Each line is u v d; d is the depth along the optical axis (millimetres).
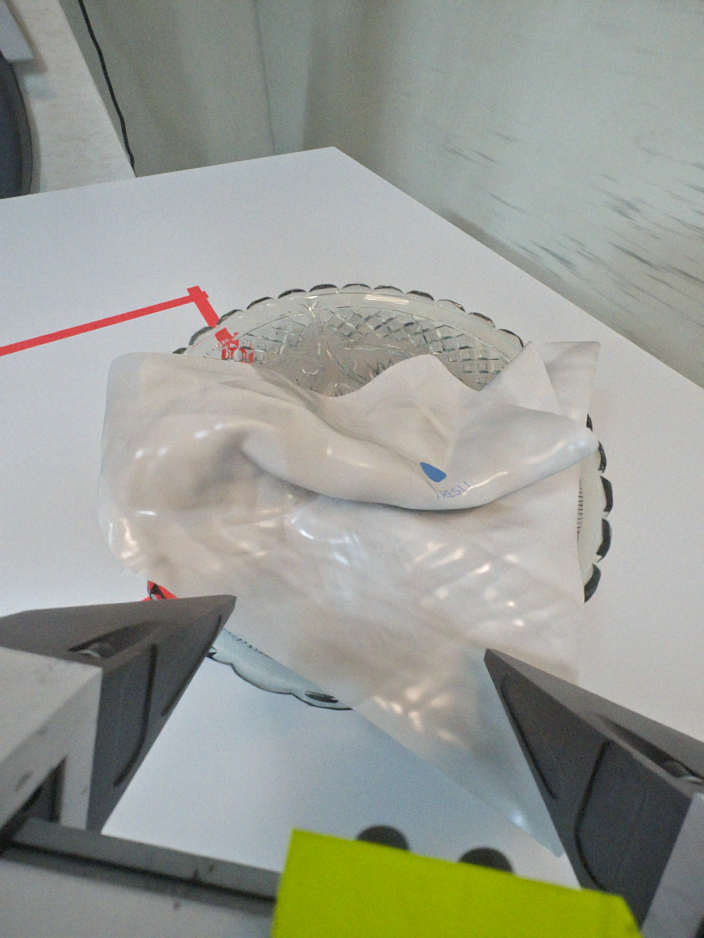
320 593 146
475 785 96
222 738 134
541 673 92
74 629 60
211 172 430
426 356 226
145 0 1221
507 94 726
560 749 70
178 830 120
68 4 1148
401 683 114
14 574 163
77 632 59
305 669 120
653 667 154
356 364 235
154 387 150
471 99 795
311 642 130
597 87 599
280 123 1600
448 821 124
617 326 739
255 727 136
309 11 1121
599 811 60
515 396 194
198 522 149
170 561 137
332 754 133
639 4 518
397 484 138
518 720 87
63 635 57
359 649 124
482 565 140
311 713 139
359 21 969
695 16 479
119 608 76
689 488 206
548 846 90
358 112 1130
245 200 392
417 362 221
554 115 671
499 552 142
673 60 513
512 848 121
